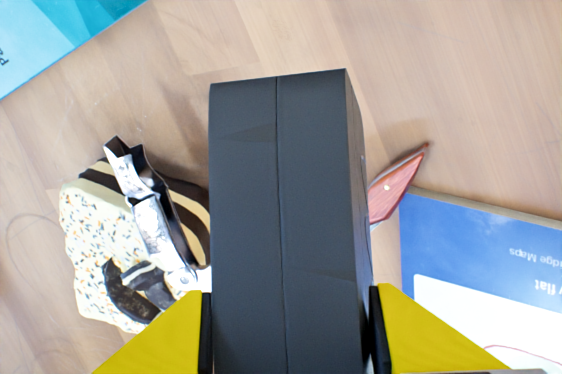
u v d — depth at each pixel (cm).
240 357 25.7
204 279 49.3
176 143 53.0
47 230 61.6
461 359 24.0
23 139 58.7
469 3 41.3
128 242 51.6
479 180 45.1
